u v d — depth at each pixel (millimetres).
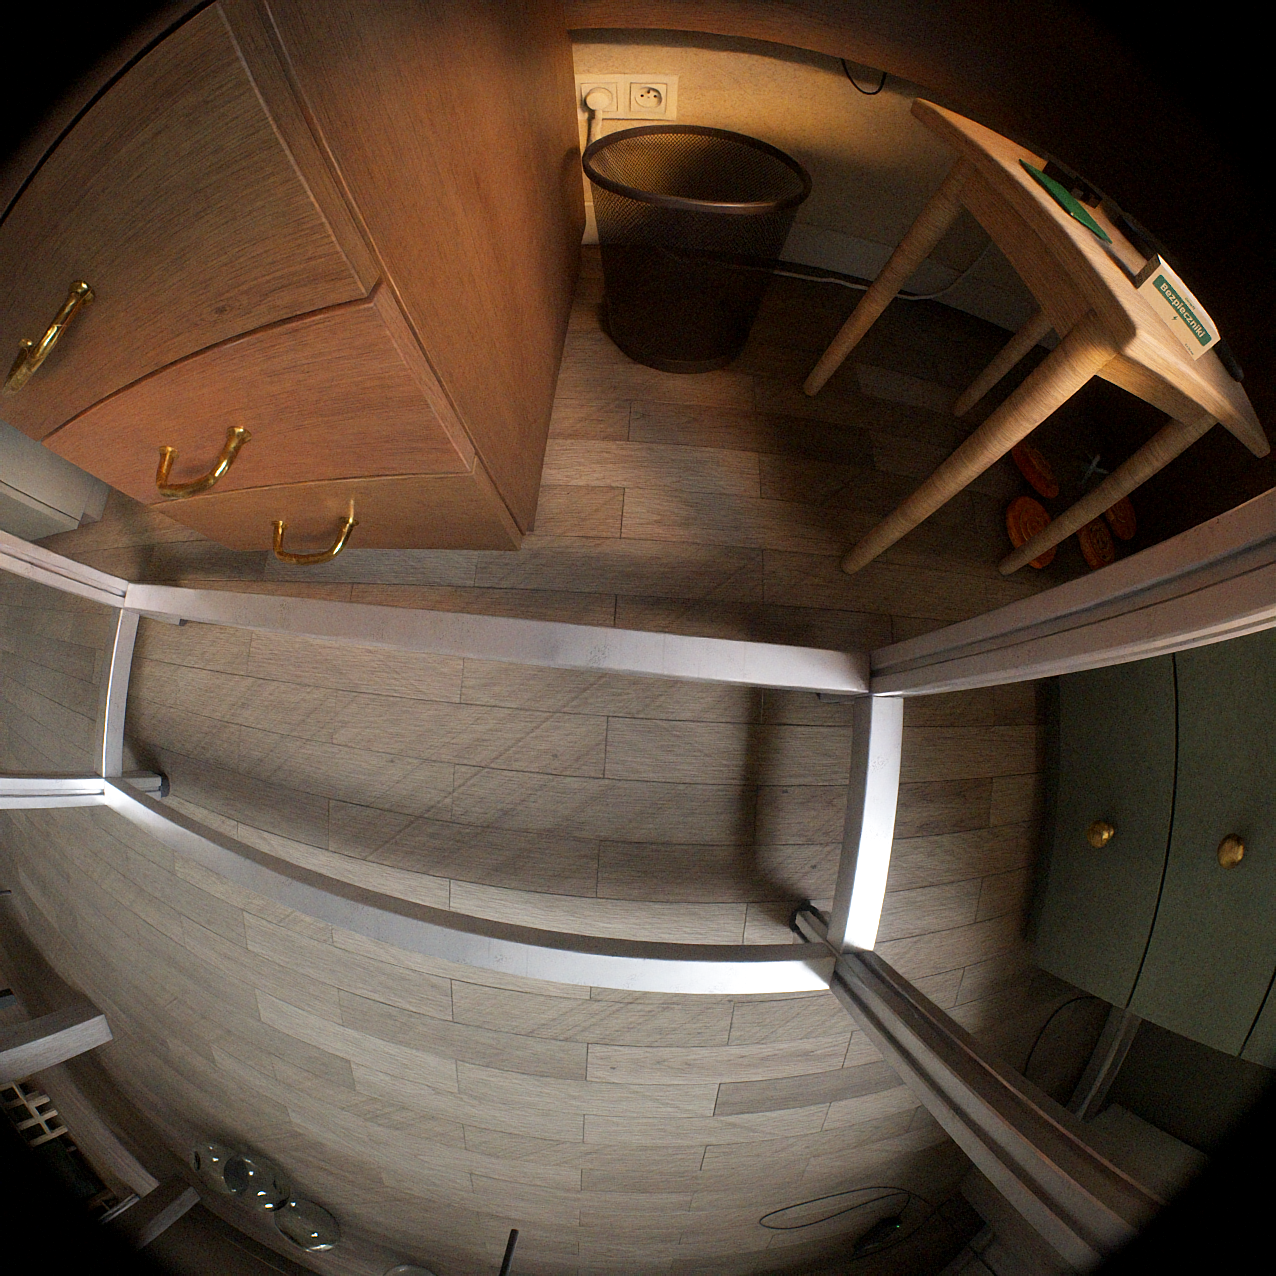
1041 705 510
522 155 260
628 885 480
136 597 405
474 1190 368
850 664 385
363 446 270
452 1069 426
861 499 564
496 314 300
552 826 493
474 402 292
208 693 519
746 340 580
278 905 465
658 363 585
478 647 390
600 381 599
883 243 570
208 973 433
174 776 495
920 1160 357
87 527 587
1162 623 106
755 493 565
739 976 335
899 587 542
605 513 560
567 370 603
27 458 338
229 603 400
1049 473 534
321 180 92
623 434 581
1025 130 203
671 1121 410
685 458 574
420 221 164
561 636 391
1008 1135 85
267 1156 339
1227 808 165
